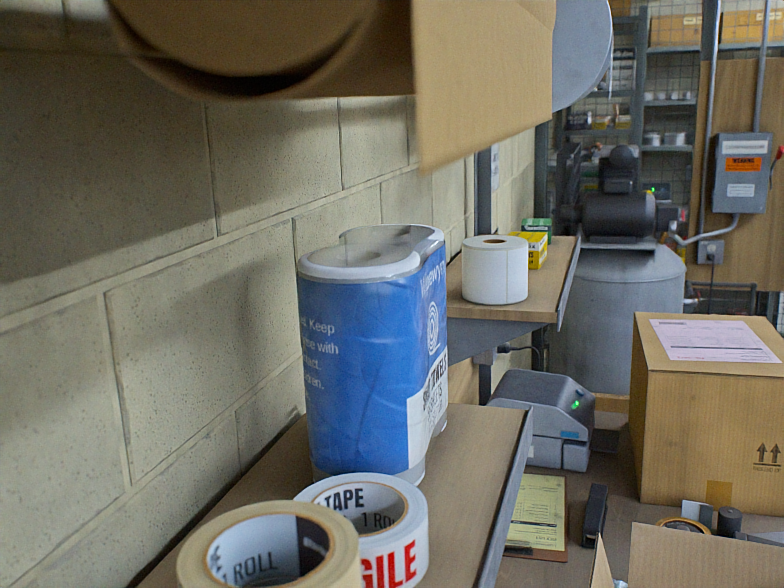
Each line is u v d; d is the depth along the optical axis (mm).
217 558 464
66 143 516
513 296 1279
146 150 603
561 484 1610
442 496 679
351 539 457
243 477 726
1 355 470
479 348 1295
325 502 605
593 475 1650
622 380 2721
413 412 669
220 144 716
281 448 783
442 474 718
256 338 808
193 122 668
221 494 749
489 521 637
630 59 3333
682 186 5336
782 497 1453
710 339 1608
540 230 1750
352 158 1073
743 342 1582
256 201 793
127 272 593
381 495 613
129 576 608
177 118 643
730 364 1464
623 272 2631
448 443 782
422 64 289
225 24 295
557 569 1331
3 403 473
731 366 1454
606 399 2383
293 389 907
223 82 362
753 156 3009
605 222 2609
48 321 508
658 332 1666
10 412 479
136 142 590
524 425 807
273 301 844
